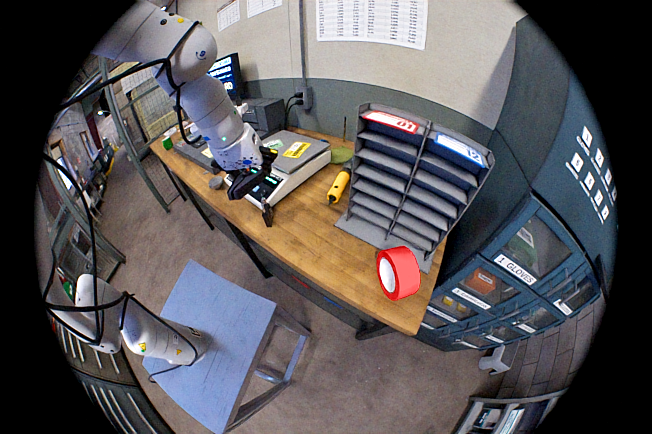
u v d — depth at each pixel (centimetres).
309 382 90.6
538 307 24.2
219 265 143.0
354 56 52.2
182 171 76.5
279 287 133.3
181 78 11.1
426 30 29.5
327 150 66.1
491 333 41.2
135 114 281.0
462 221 53.5
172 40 6.1
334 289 41.8
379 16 33.0
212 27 56.3
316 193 61.6
